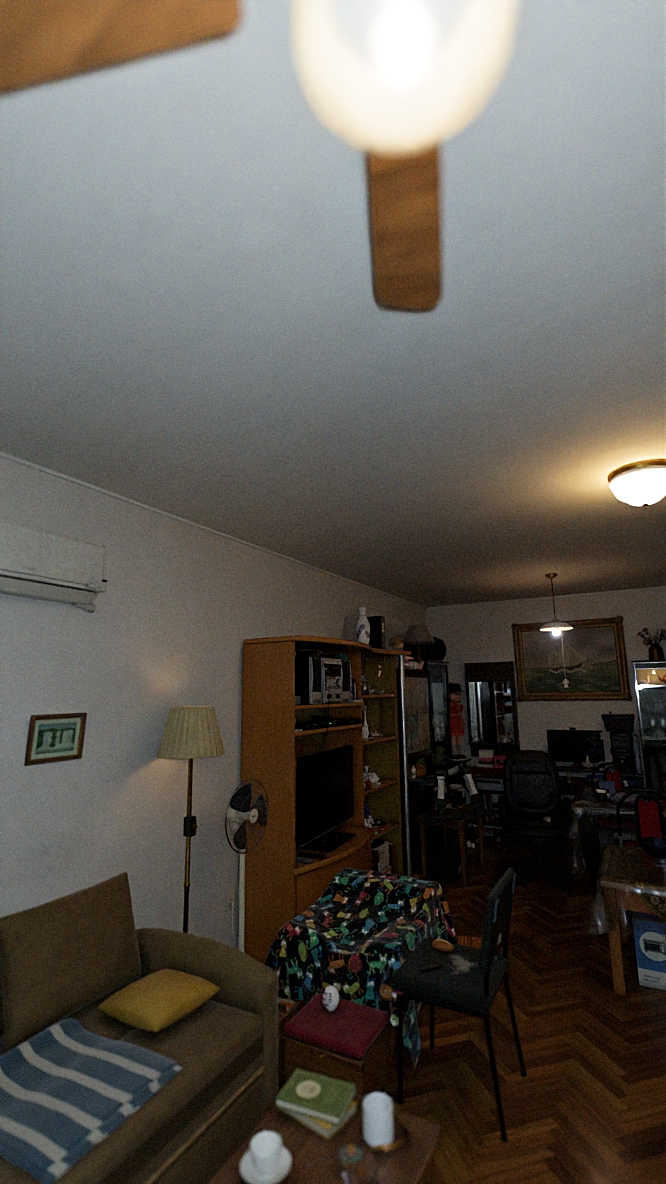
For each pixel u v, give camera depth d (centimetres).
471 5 46.7
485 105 104.5
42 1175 148.9
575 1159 203.0
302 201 124.3
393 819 506.1
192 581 350.3
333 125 57.8
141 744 301.9
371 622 533.6
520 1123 220.3
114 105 103.4
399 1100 231.8
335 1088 175.3
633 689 608.1
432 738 595.0
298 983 281.4
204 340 172.6
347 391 203.2
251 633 398.6
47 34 62.9
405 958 267.0
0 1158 154.4
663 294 155.6
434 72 49.6
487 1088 239.9
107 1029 214.1
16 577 231.8
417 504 327.9
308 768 375.8
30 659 251.7
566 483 298.1
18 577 231.8
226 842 353.3
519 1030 280.3
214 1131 193.7
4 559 225.8
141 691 305.6
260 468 271.6
